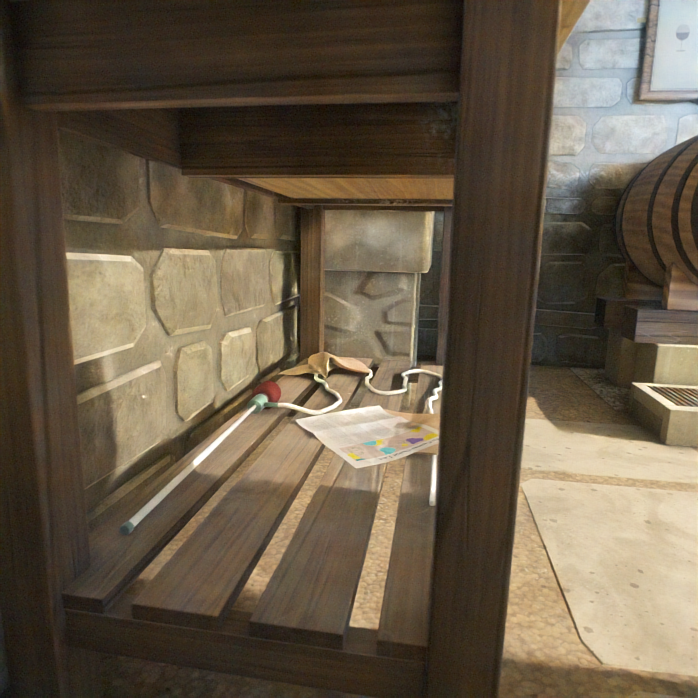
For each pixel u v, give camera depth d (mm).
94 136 632
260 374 1695
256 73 447
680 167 1899
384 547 1087
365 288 1971
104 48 465
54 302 546
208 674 752
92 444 837
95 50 466
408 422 1148
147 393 993
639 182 2210
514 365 436
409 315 1962
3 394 526
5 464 541
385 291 1960
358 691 538
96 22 462
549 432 1800
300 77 441
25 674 591
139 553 659
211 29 446
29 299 512
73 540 596
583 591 954
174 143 822
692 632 852
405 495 833
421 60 423
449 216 1682
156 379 1025
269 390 1242
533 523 1195
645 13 2477
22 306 505
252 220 1509
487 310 431
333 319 2013
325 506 791
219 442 987
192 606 564
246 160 827
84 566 617
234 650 554
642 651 810
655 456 1603
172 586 596
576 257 2745
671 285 1979
